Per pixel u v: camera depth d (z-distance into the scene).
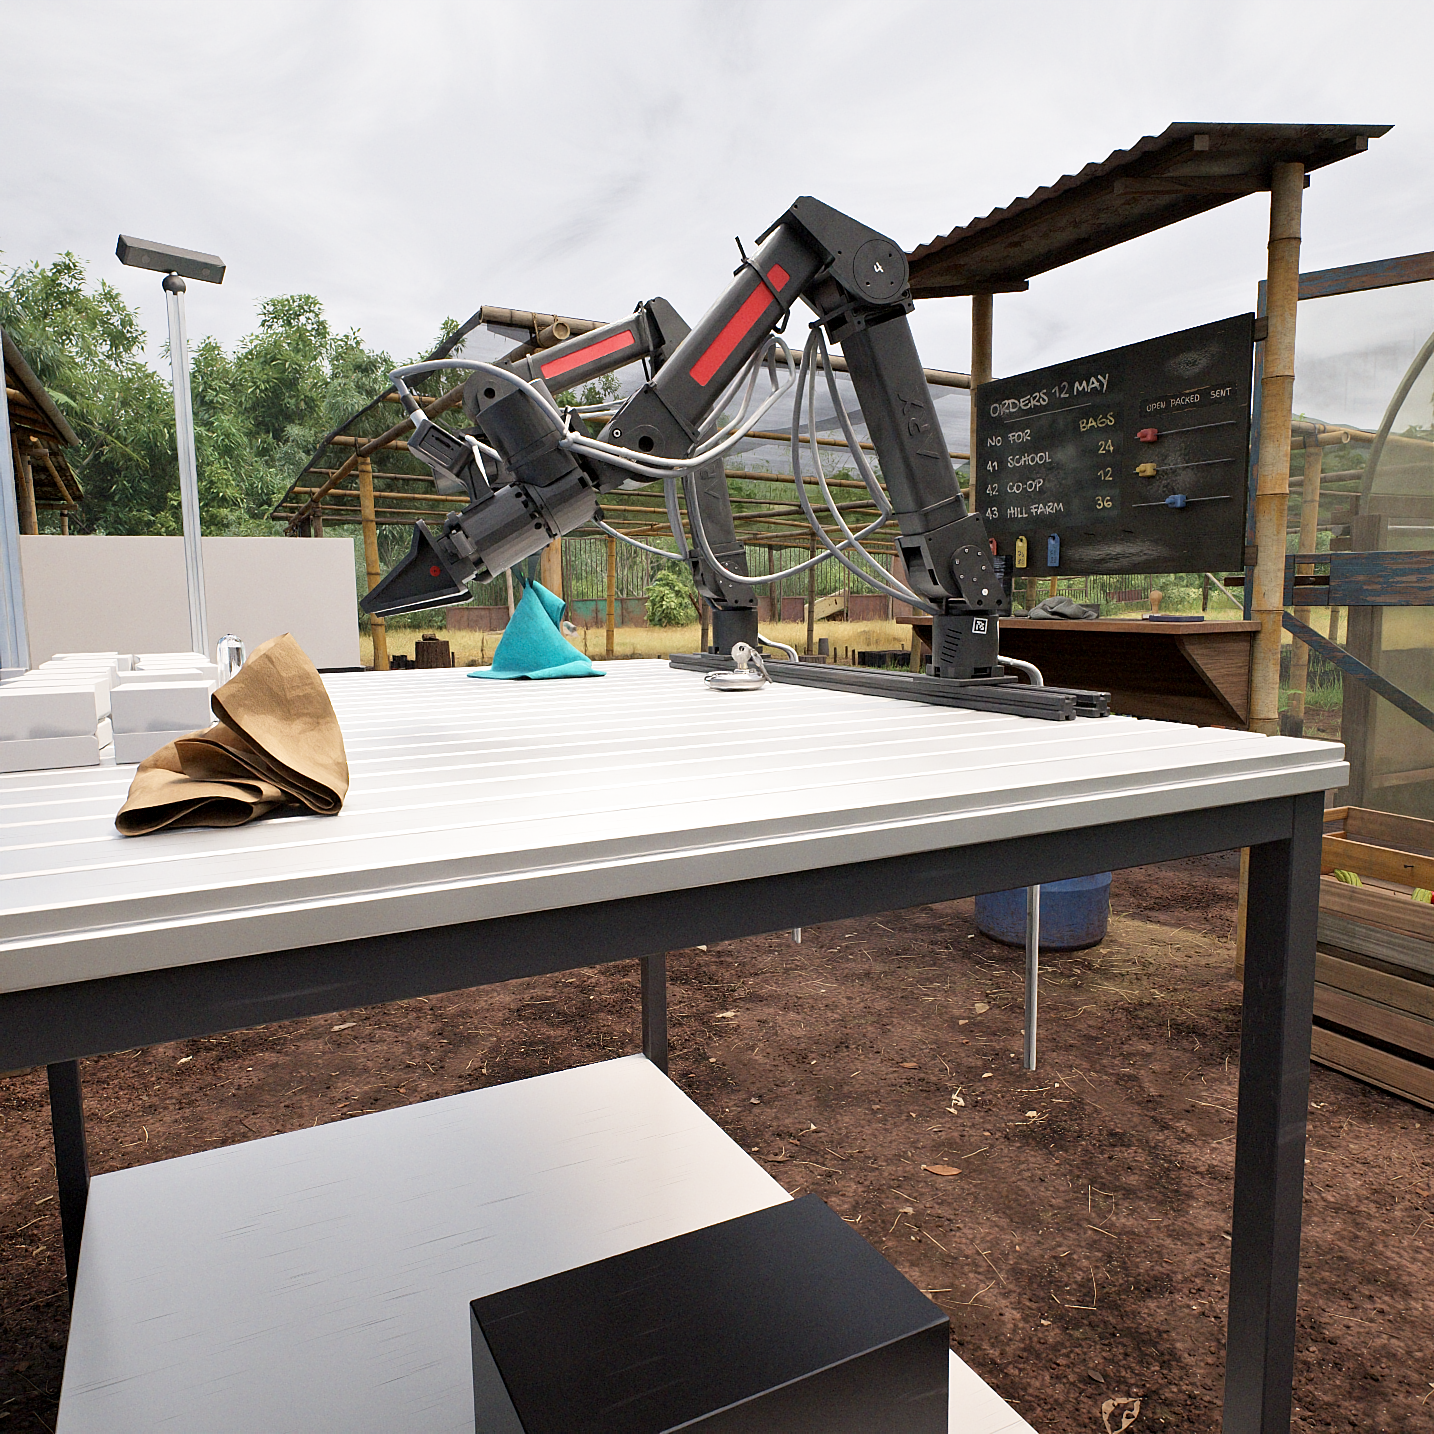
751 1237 0.947
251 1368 1.093
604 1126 1.577
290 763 0.537
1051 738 0.779
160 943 0.405
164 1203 1.393
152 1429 1.014
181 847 0.478
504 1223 1.338
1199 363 2.707
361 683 1.356
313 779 0.537
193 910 0.413
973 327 3.482
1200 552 2.741
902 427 0.942
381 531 38.048
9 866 0.448
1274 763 0.700
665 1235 1.308
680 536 1.423
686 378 0.879
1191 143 2.222
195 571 1.412
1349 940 2.161
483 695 1.176
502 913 0.466
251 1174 1.460
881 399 0.938
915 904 0.583
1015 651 3.398
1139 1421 1.304
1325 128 2.372
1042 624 2.885
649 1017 1.791
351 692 1.232
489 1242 1.299
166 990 0.417
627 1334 0.826
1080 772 0.636
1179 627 2.488
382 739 0.827
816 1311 0.849
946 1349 0.841
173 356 1.372
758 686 1.182
